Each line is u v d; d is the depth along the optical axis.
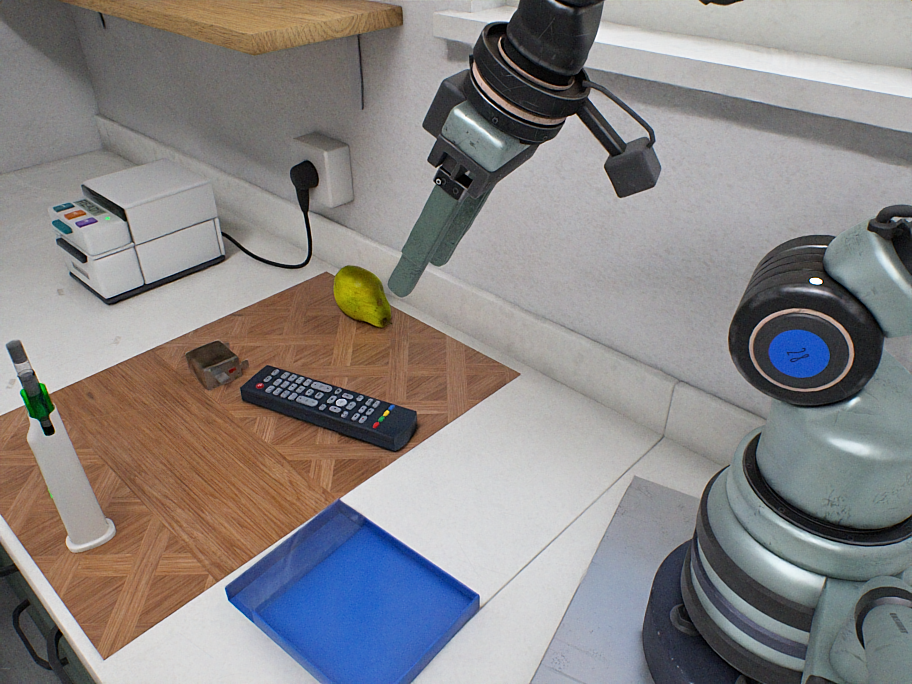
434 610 0.595
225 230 1.210
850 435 0.386
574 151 0.726
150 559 0.648
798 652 0.443
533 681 0.542
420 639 0.574
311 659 0.560
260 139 1.126
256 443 0.774
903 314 0.348
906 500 0.400
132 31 1.270
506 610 0.605
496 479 0.730
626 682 0.541
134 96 1.373
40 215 1.263
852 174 0.556
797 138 0.573
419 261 0.480
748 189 0.618
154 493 0.714
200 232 1.064
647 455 0.758
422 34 0.802
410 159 0.902
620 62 0.624
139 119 1.400
